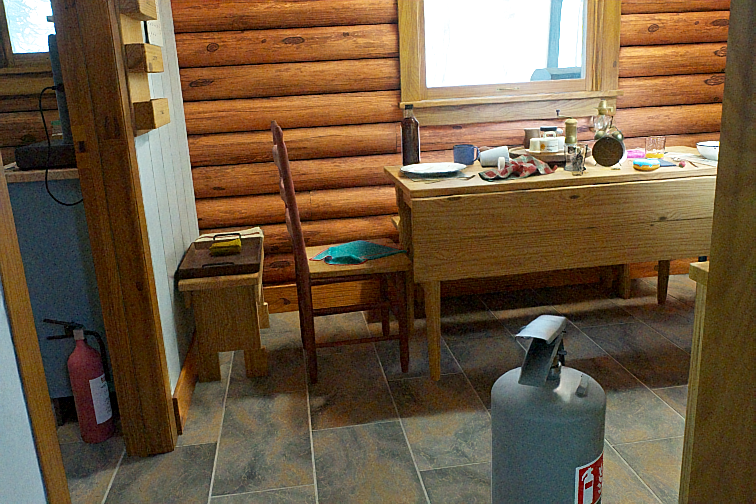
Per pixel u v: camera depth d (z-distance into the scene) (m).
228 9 2.971
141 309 2.015
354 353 2.827
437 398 2.408
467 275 2.378
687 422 1.175
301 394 2.490
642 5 3.241
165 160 2.480
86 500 1.917
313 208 3.259
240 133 3.143
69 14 1.769
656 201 2.409
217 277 2.446
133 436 2.117
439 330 2.490
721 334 0.690
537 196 2.339
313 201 3.252
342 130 3.196
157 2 2.513
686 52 3.330
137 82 2.040
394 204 3.315
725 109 0.653
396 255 2.613
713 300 0.699
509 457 1.140
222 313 2.567
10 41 2.922
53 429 1.154
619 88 3.332
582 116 3.346
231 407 2.419
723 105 0.656
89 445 2.210
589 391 1.132
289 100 3.126
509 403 1.127
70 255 2.198
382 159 3.254
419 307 3.328
